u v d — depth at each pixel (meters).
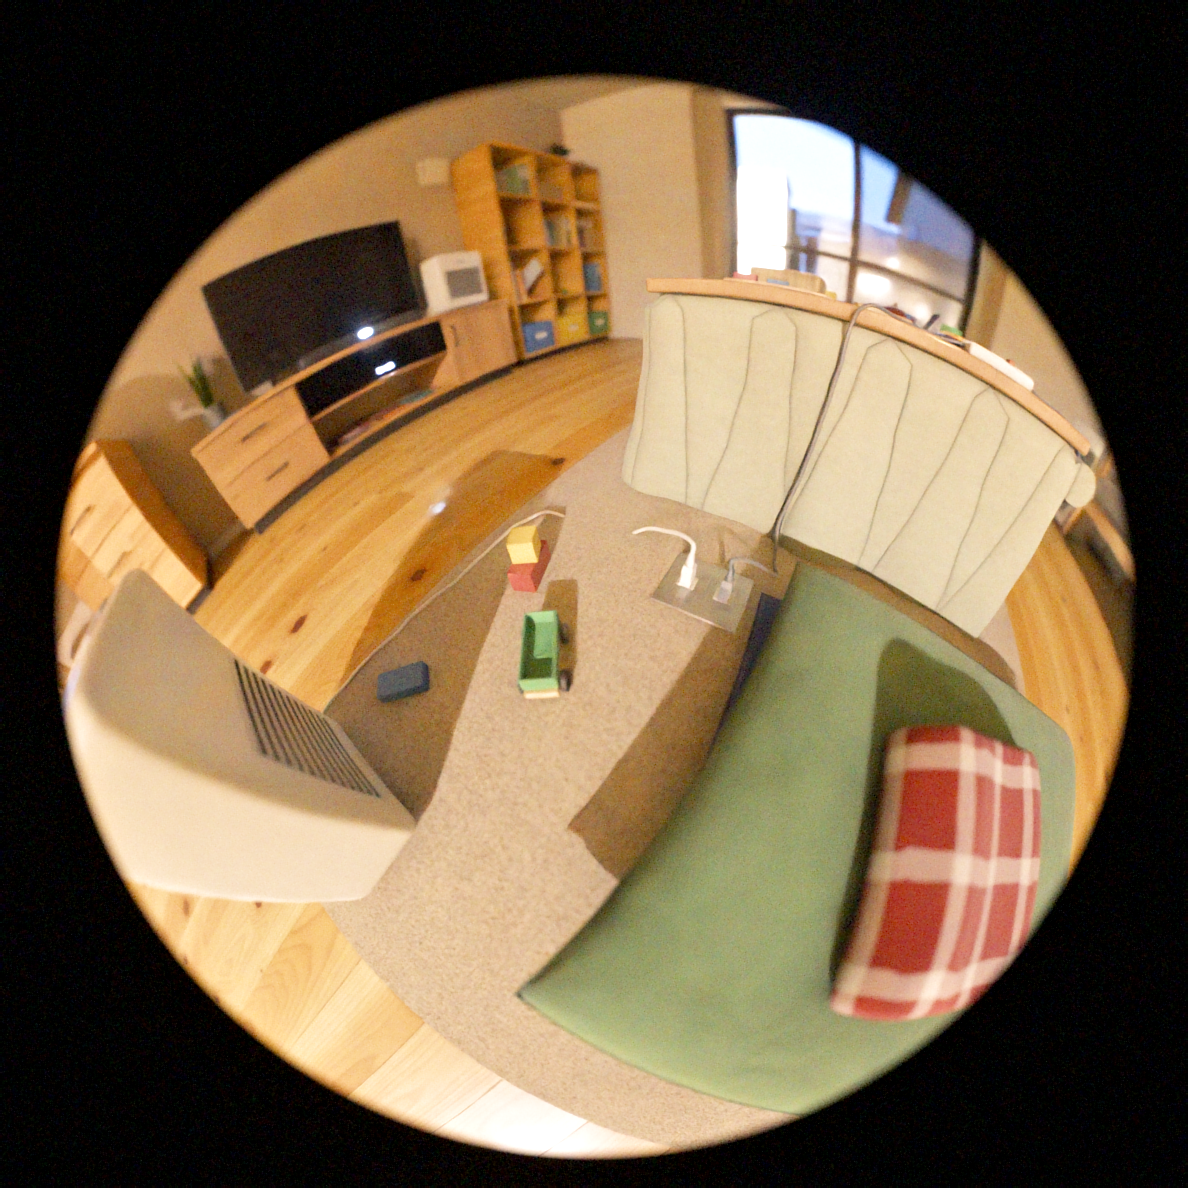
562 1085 0.113
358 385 0.945
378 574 0.589
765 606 0.404
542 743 0.365
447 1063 0.121
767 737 0.239
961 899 0.076
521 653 0.384
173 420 0.462
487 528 0.629
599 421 0.920
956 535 0.317
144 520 0.373
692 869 0.188
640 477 0.622
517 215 1.063
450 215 0.881
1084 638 0.259
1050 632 0.313
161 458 0.479
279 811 0.137
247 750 0.134
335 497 0.882
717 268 1.318
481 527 0.634
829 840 0.177
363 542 0.672
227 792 0.101
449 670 0.435
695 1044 0.098
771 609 0.393
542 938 0.233
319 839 0.170
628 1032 0.112
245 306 0.431
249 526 0.776
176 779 0.070
